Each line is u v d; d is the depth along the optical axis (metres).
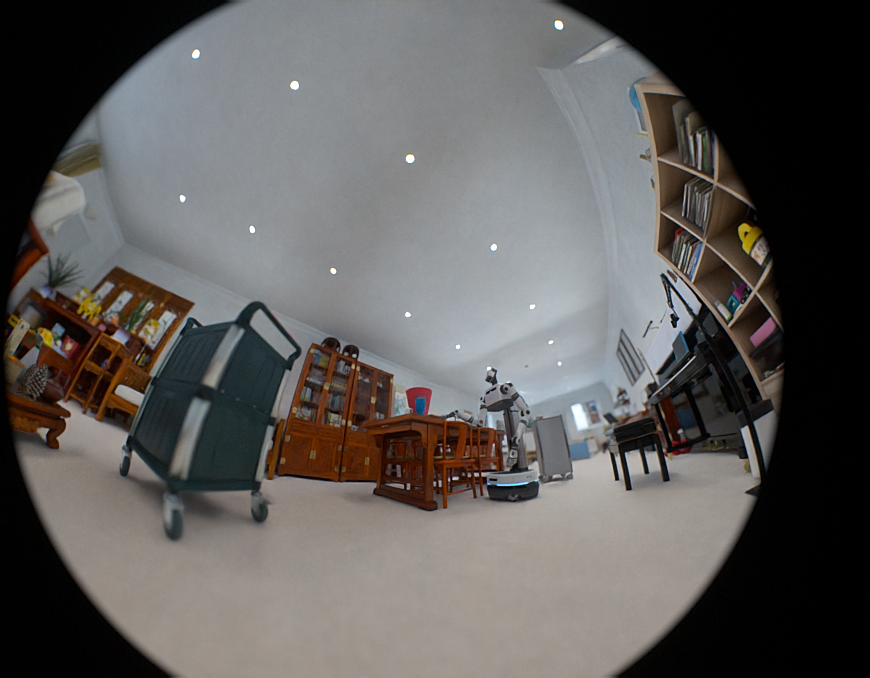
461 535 0.703
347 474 2.419
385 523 0.905
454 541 0.642
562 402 6.177
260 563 0.317
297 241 1.892
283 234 1.794
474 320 2.958
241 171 1.087
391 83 0.618
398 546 0.612
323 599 0.247
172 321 1.770
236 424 0.639
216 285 2.362
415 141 1.028
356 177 1.319
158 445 0.394
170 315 1.769
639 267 1.038
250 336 0.752
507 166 1.077
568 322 2.684
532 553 0.407
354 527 0.797
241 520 0.541
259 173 1.154
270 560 0.350
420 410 1.713
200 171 0.934
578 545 0.342
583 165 0.810
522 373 4.536
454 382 5.199
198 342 0.689
